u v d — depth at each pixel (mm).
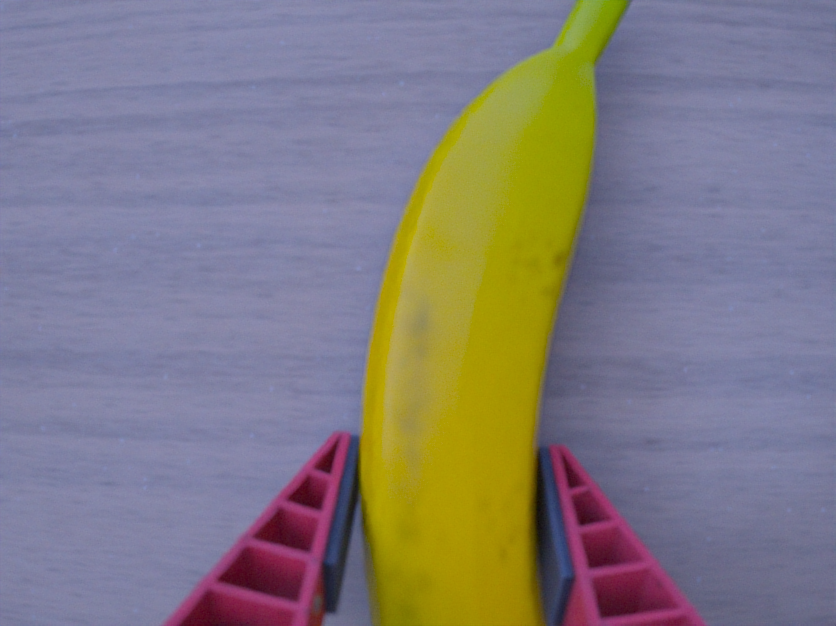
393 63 140
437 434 103
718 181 135
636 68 138
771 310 132
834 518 128
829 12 137
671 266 134
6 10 146
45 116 143
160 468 135
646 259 134
